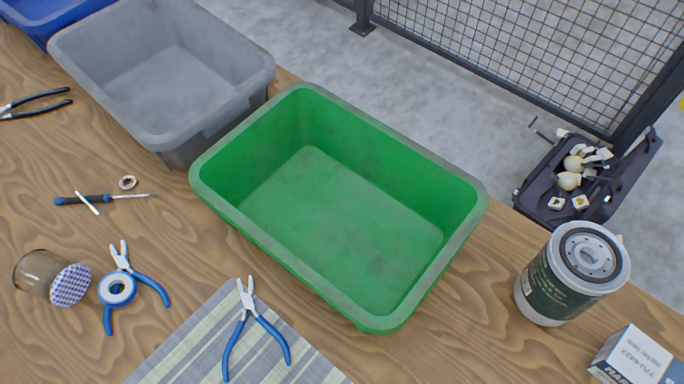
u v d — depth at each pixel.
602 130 1.775
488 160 1.831
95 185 0.783
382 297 0.665
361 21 2.241
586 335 0.638
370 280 0.680
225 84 0.915
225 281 0.684
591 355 0.622
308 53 2.198
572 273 0.514
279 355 0.622
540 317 0.610
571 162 1.704
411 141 0.670
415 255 0.703
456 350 0.627
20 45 0.995
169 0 0.902
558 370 0.611
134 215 0.749
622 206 1.708
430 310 0.659
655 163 1.822
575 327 0.644
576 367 0.613
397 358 0.621
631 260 1.583
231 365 0.615
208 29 0.856
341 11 2.385
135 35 0.911
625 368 0.561
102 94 0.727
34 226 0.738
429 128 1.928
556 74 2.114
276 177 0.786
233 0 2.443
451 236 0.582
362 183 0.778
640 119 1.607
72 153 0.823
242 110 0.757
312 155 0.813
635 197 1.731
